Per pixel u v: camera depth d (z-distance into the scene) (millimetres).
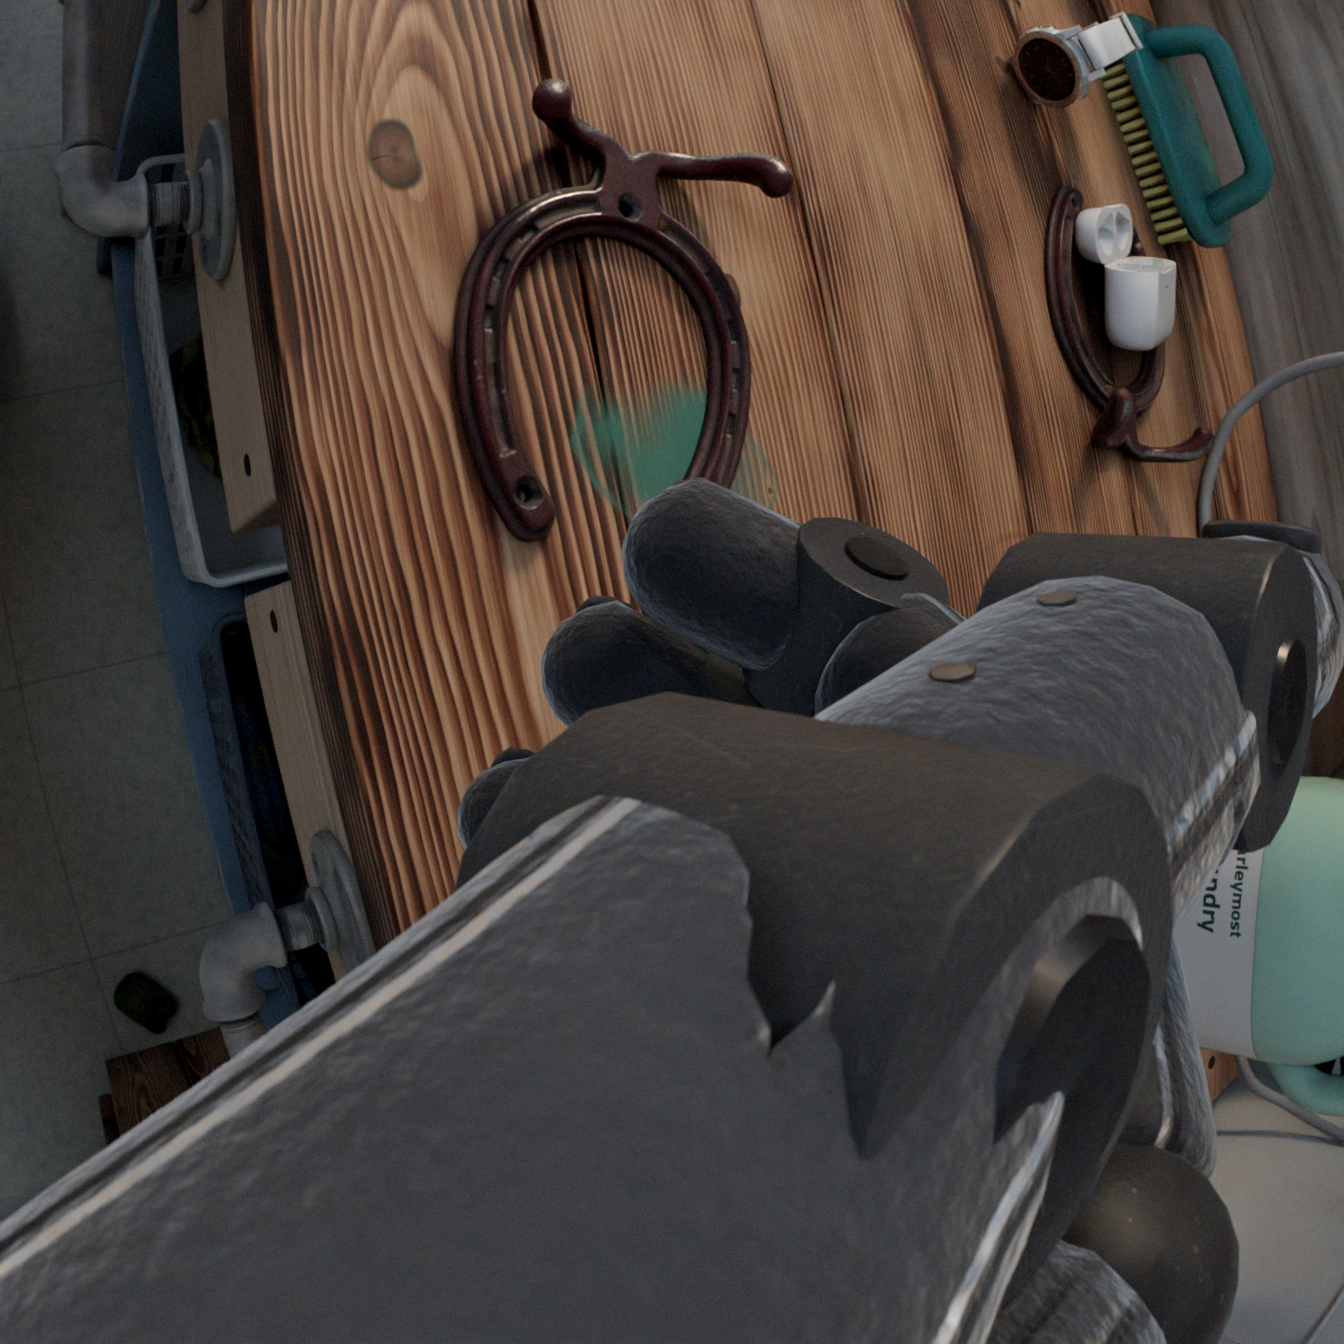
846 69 396
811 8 387
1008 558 64
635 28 338
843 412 383
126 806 1029
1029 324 452
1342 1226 427
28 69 951
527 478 302
